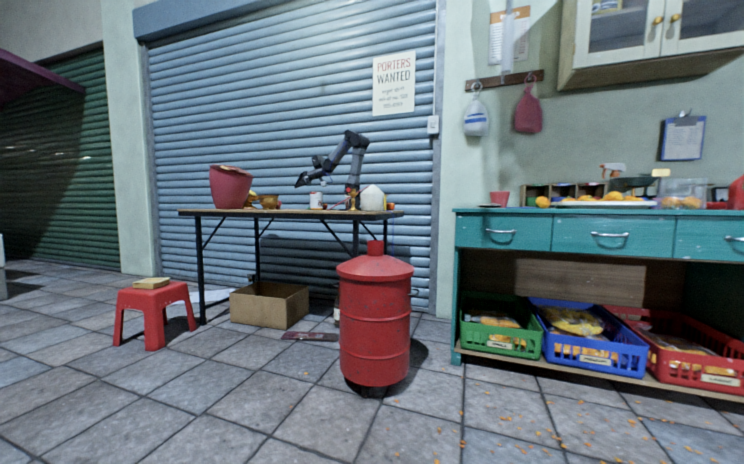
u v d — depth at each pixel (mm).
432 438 941
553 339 1213
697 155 1409
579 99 1580
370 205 1418
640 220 1061
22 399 1116
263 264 2549
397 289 1077
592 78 1440
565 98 1601
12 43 3497
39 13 3249
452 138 1828
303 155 2302
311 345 1564
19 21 3402
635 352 1114
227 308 2118
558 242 1159
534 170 1686
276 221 2467
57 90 3378
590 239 1120
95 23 2929
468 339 1424
